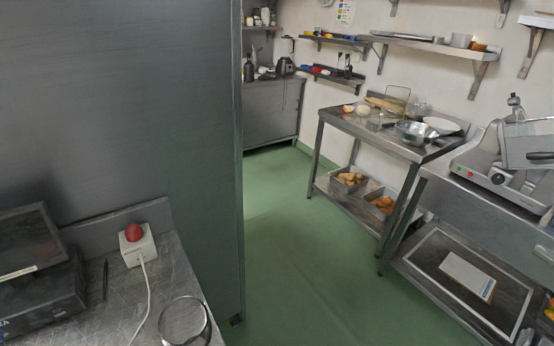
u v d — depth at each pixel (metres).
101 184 0.580
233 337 1.262
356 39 1.925
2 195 0.466
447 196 1.115
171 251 0.669
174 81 0.566
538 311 1.186
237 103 0.685
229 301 1.160
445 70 1.556
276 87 2.618
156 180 0.659
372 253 1.786
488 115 1.412
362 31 2.002
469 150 1.203
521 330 1.089
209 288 1.022
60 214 0.555
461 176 1.121
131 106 0.539
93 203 0.590
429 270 1.440
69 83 0.453
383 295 1.501
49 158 0.491
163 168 0.654
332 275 1.617
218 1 0.534
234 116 0.700
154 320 0.509
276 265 1.667
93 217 0.606
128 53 0.488
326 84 2.511
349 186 2.096
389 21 1.785
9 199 0.477
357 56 2.109
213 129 0.683
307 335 1.287
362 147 2.325
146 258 0.625
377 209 1.793
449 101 1.586
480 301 1.260
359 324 1.344
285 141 3.337
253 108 2.556
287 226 1.989
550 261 0.787
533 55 1.139
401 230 1.382
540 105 1.180
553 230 0.815
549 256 0.795
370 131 1.527
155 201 0.667
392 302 1.461
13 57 0.384
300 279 1.583
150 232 0.636
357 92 2.196
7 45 0.371
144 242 0.605
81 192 0.561
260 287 1.522
